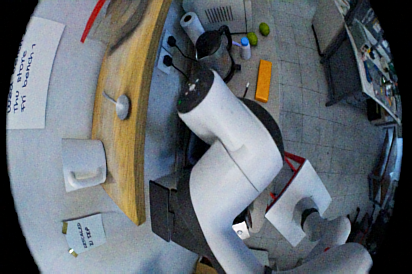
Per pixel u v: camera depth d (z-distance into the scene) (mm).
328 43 651
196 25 447
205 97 133
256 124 126
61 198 106
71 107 146
